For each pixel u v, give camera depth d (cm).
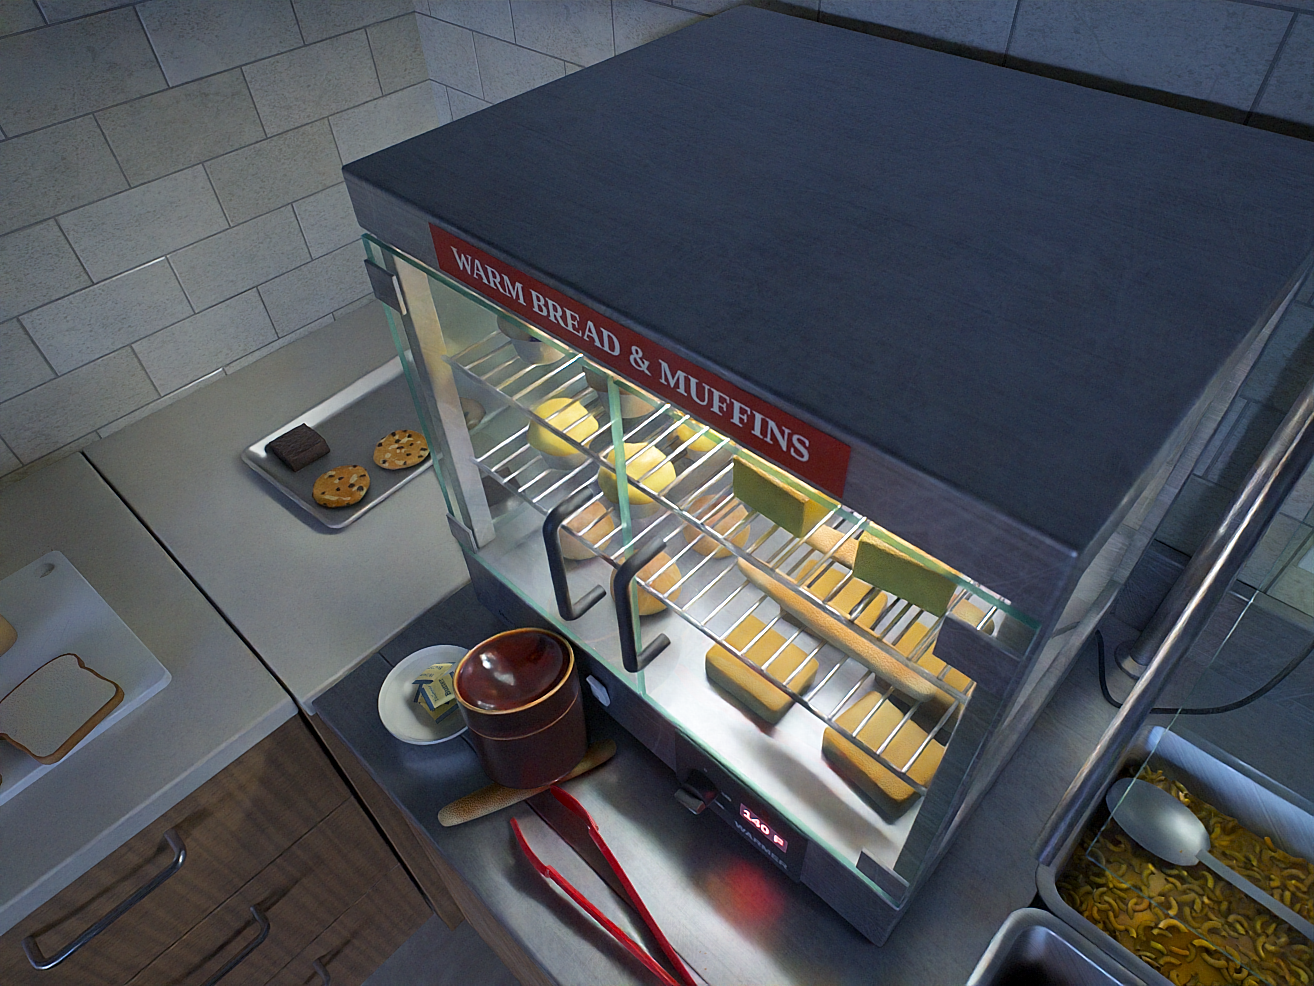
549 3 110.1
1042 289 47.4
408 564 107.5
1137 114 63.2
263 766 99.8
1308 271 60.0
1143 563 91.4
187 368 131.8
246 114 120.4
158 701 94.8
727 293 48.2
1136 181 55.9
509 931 77.6
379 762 88.7
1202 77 65.7
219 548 110.5
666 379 47.4
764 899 78.0
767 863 80.2
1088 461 37.8
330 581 106.0
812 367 43.2
